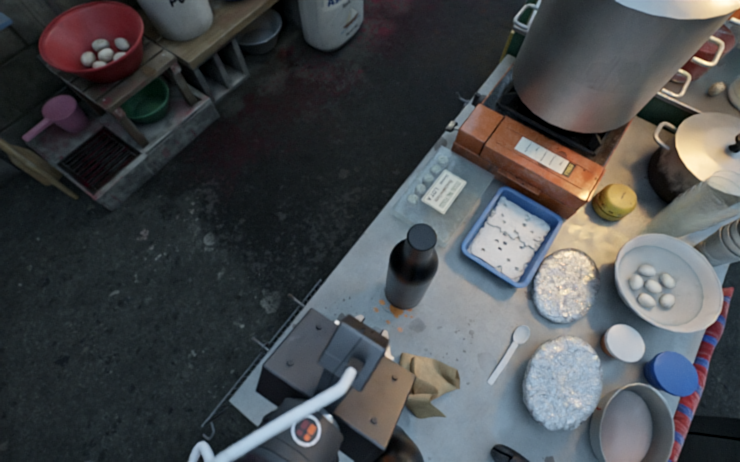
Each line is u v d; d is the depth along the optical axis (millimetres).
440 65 1988
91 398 1344
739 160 672
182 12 1523
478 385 627
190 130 1744
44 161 1622
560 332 662
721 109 786
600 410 588
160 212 1639
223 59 1925
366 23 2111
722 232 656
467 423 605
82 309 1470
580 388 586
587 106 634
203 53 1619
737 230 627
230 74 1919
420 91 1916
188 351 1410
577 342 613
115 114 1421
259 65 1982
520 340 653
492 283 697
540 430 601
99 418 1319
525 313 675
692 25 488
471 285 695
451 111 1866
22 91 1544
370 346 288
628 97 607
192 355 1404
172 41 1633
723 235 649
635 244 676
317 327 406
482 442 594
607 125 671
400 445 417
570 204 700
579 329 664
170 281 1516
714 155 677
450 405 615
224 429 1307
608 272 706
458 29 2095
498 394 622
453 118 1849
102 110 1696
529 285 696
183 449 1283
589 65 573
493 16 2138
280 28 1944
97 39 1501
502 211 741
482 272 705
